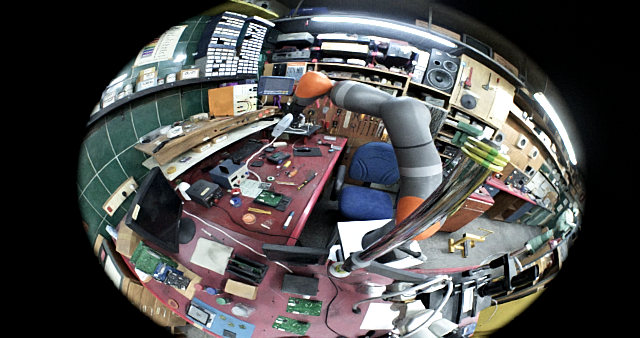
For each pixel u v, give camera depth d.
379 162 1.252
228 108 0.732
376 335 0.202
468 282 0.299
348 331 0.229
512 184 1.349
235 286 0.311
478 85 0.730
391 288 0.304
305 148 1.186
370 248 0.249
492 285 0.173
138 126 0.336
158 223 0.279
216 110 0.749
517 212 1.442
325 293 0.381
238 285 0.318
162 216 0.318
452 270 0.456
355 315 0.300
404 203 0.424
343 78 1.126
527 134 0.951
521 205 1.350
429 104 1.102
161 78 0.248
